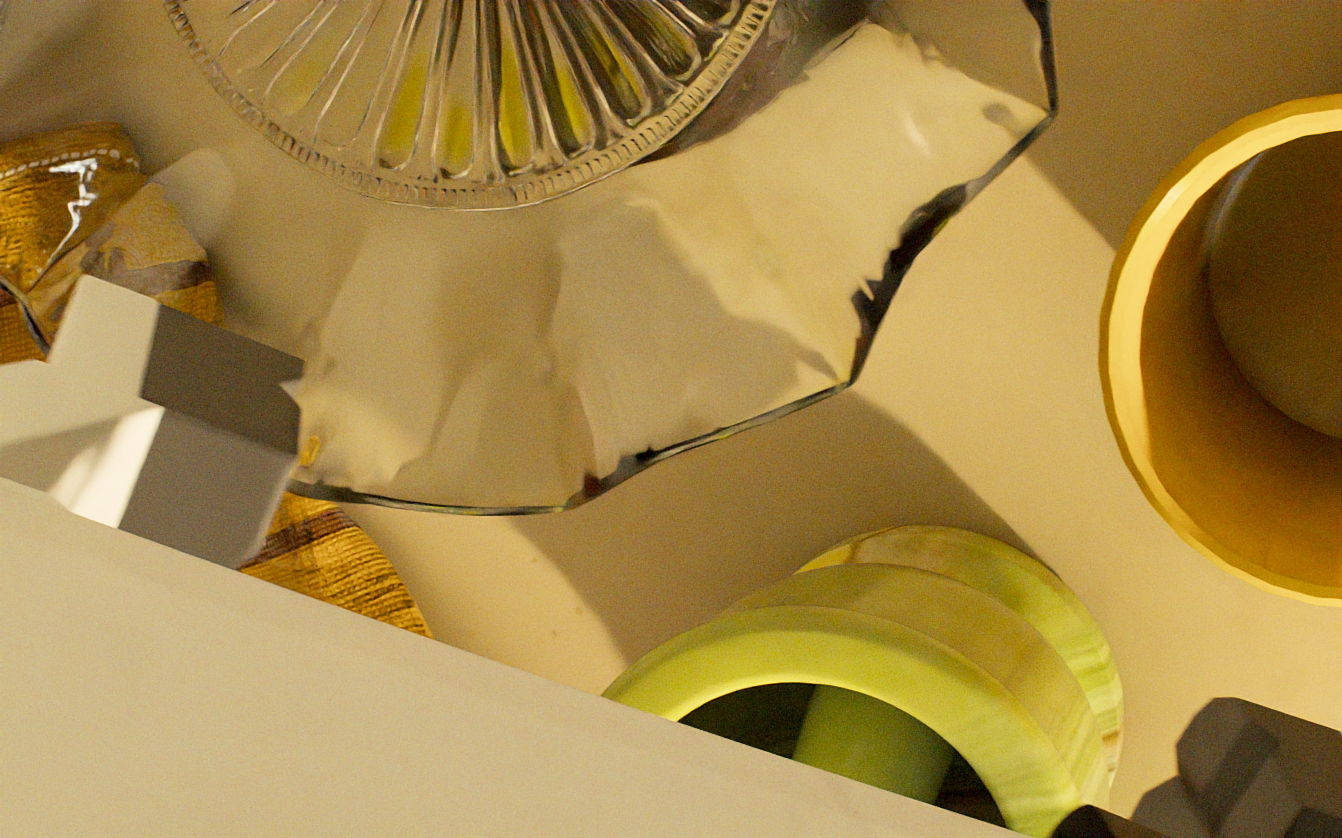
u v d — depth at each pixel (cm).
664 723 10.0
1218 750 15.9
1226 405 43.7
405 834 8.3
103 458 12.3
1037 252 47.5
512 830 8.6
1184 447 39.8
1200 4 45.4
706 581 51.3
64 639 8.4
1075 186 47.0
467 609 53.3
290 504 52.6
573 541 52.1
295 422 13.2
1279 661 47.5
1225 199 45.3
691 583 51.4
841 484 49.8
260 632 9.0
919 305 48.5
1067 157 46.9
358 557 52.6
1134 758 48.9
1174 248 40.1
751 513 50.6
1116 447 47.8
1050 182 47.1
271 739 8.4
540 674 53.0
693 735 10.0
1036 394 48.1
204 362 13.4
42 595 8.5
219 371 13.4
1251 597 47.5
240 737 8.3
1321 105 36.1
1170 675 48.3
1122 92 46.3
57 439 11.6
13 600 8.4
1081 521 48.3
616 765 9.4
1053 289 47.5
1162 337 40.8
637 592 51.8
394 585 52.6
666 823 9.1
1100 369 38.2
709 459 50.7
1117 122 46.4
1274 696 47.7
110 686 8.2
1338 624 47.0
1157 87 46.0
